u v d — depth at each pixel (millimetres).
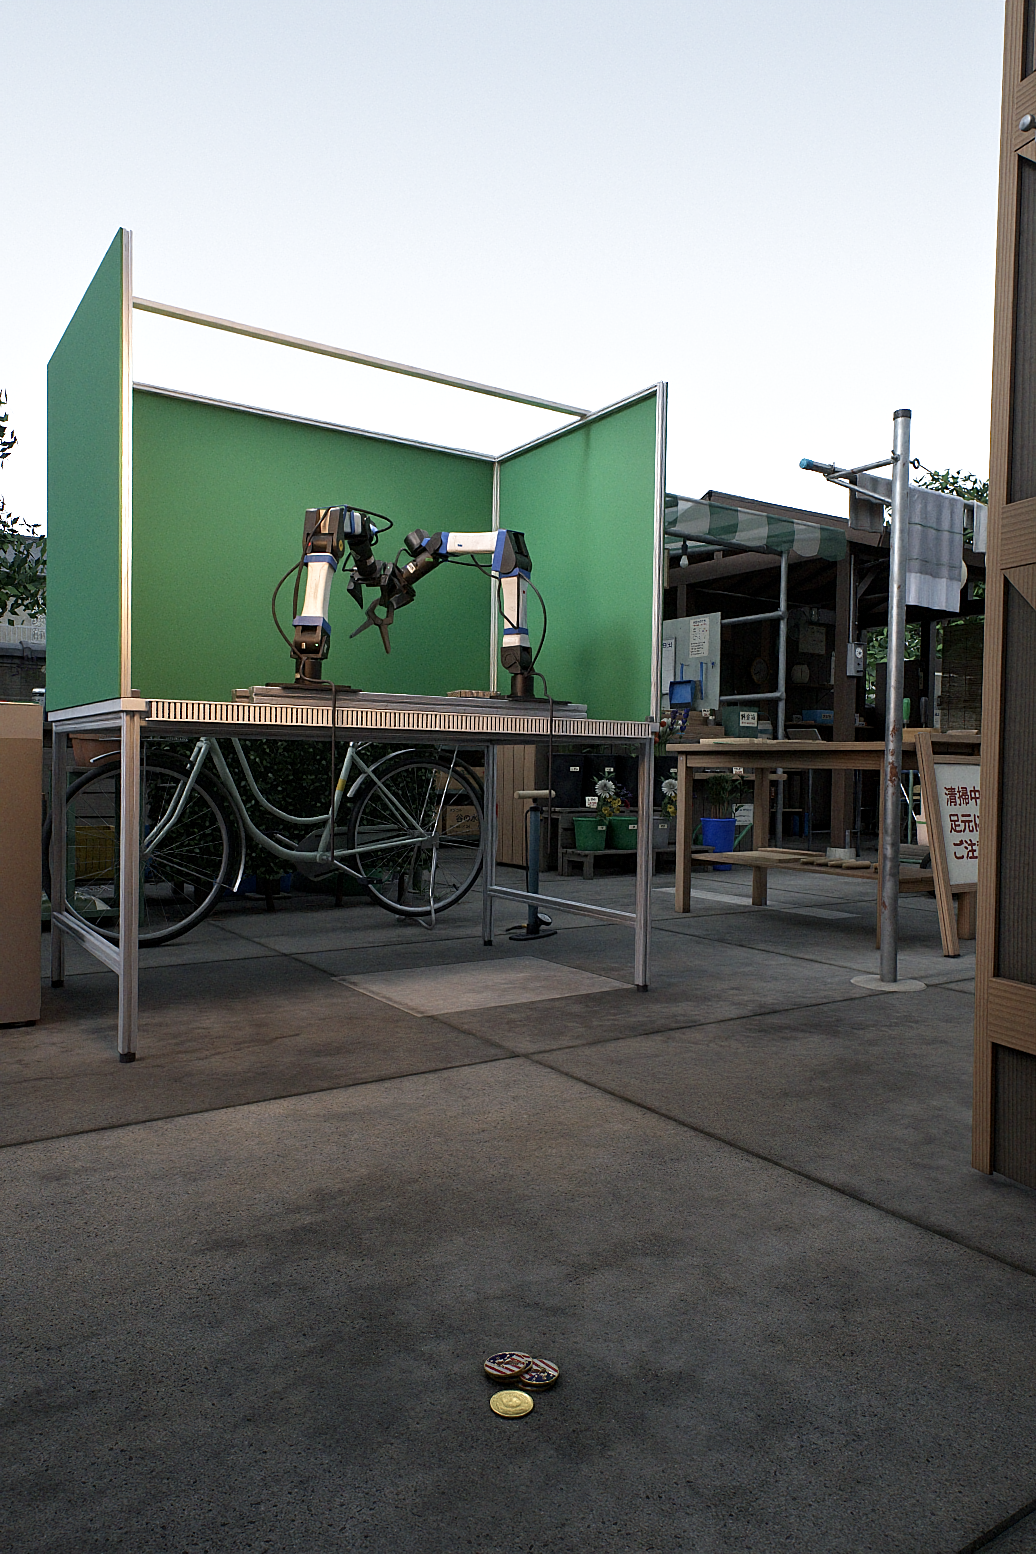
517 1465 975
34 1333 1187
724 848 6635
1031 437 1607
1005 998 1614
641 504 3079
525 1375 1103
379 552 3512
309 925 4150
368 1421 1036
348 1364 1132
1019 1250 1431
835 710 7267
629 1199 1571
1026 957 1608
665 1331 1208
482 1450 995
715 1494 942
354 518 2760
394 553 3543
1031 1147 1599
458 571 3679
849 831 7248
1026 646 1611
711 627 7939
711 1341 1189
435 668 3640
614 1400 1076
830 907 4951
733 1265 1370
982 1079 1669
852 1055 2386
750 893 5454
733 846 7158
